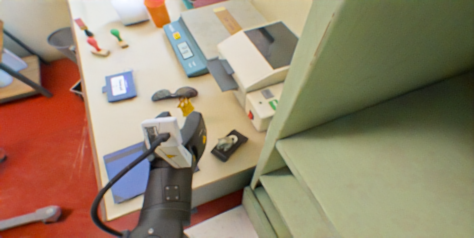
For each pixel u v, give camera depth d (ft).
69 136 4.982
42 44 5.791
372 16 0.273
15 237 3.964
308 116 0.546
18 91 5.204
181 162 0.946
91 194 4.291
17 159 4.734
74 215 4.105
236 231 3.832
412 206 0.535
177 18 2.836
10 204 4.258
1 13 4.951
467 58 0.594
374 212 0.530
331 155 0.607
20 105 5.481
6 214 4.169
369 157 0.601
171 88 2.235
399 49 0.388
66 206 4.194
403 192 0.551
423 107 0.677
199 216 4.015
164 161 1.031
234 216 3.959
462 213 0.525
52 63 6.217
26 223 4.072
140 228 0.803
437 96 0.696
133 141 1.936
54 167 4.609
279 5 2.429
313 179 0.575
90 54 2.536
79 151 4.780
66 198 4.270
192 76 2.250
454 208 0.531
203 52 2.181
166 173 0.968
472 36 0.461
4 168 4.639
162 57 2.474
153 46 2.574
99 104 2.160
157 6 2.460
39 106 5.449
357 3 0.241
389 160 0.595
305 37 0.314
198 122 1.162
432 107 0.676
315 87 0.402
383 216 0.525
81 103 5.459
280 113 0.527
